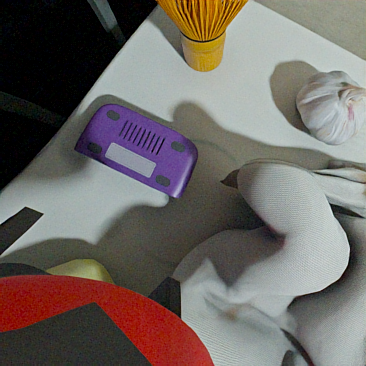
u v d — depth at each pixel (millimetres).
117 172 140
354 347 106
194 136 167
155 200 144
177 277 98
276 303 112
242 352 95
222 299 101
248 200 106
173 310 58
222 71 190
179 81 176
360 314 108
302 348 122
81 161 134
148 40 177
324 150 198
